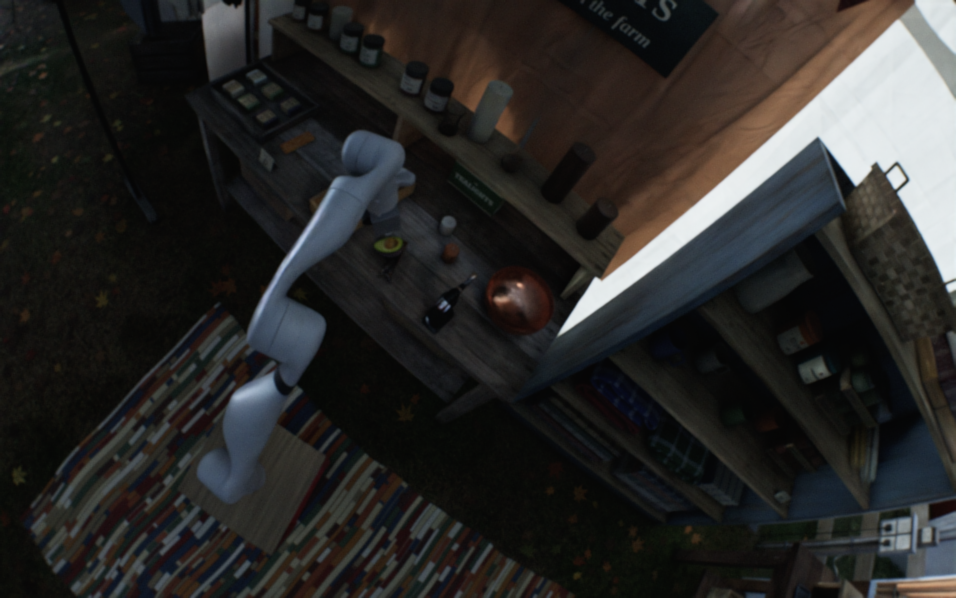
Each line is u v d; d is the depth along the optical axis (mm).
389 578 1306
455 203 1296
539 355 1161
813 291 933
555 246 1373
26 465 812
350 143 578
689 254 1037
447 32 1171
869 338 869
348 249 1083
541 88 1150
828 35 569
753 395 1302
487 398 1202
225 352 1458
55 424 953
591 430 1561
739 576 1831
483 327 1135
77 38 1678
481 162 1140
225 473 603
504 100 1030
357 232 1117
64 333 1120
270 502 857
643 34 826
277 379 536
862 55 558
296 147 1153
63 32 1631
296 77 1303
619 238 1219
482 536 1528
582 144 1034
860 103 634
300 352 505
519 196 1133
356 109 1332
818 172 604
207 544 1085
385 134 1324
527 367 1129
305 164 1149
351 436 1528
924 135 548
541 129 1266
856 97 633
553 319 1236
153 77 1799
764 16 637
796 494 1155
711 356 1172
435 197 1277
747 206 860
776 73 710
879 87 576
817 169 614
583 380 1401
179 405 1276
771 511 1209
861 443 842
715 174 1005
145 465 1105
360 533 1357
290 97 1202
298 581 1166
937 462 661
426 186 1284
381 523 1408
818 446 824
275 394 536
